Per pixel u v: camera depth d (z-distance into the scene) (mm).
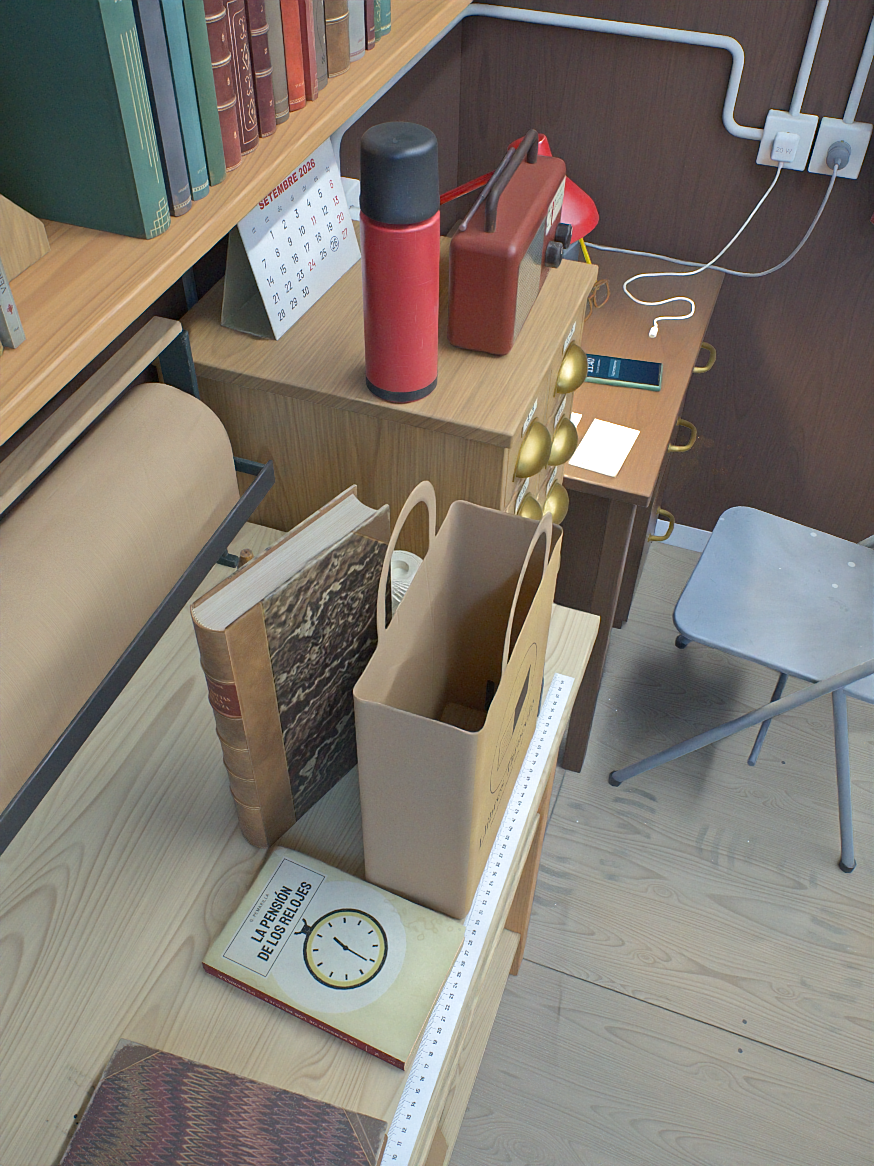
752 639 1718
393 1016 835
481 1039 1546
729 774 2071
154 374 1195
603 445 1598
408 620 836
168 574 988
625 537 1600
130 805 991
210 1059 829
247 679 793
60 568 855
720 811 2011
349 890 911
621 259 2007
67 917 911
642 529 2115
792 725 2159
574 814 2002
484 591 949
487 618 973
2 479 822
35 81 685
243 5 781
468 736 717
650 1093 1648
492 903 926
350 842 967
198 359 1131
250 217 1090
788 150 1770
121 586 911
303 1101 777
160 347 966
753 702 2199
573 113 1913
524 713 938
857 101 1723
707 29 1743
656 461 1574
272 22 832
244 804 907
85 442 961
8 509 1008
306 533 820
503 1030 1713
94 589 877
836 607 1771
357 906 901
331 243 1230
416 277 978
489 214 1046
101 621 894
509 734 873
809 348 2066
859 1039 1712
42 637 828
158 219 740
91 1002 859
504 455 1076
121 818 981
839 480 2249
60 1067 823
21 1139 787
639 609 2384
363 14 980
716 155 1876
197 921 910
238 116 820
